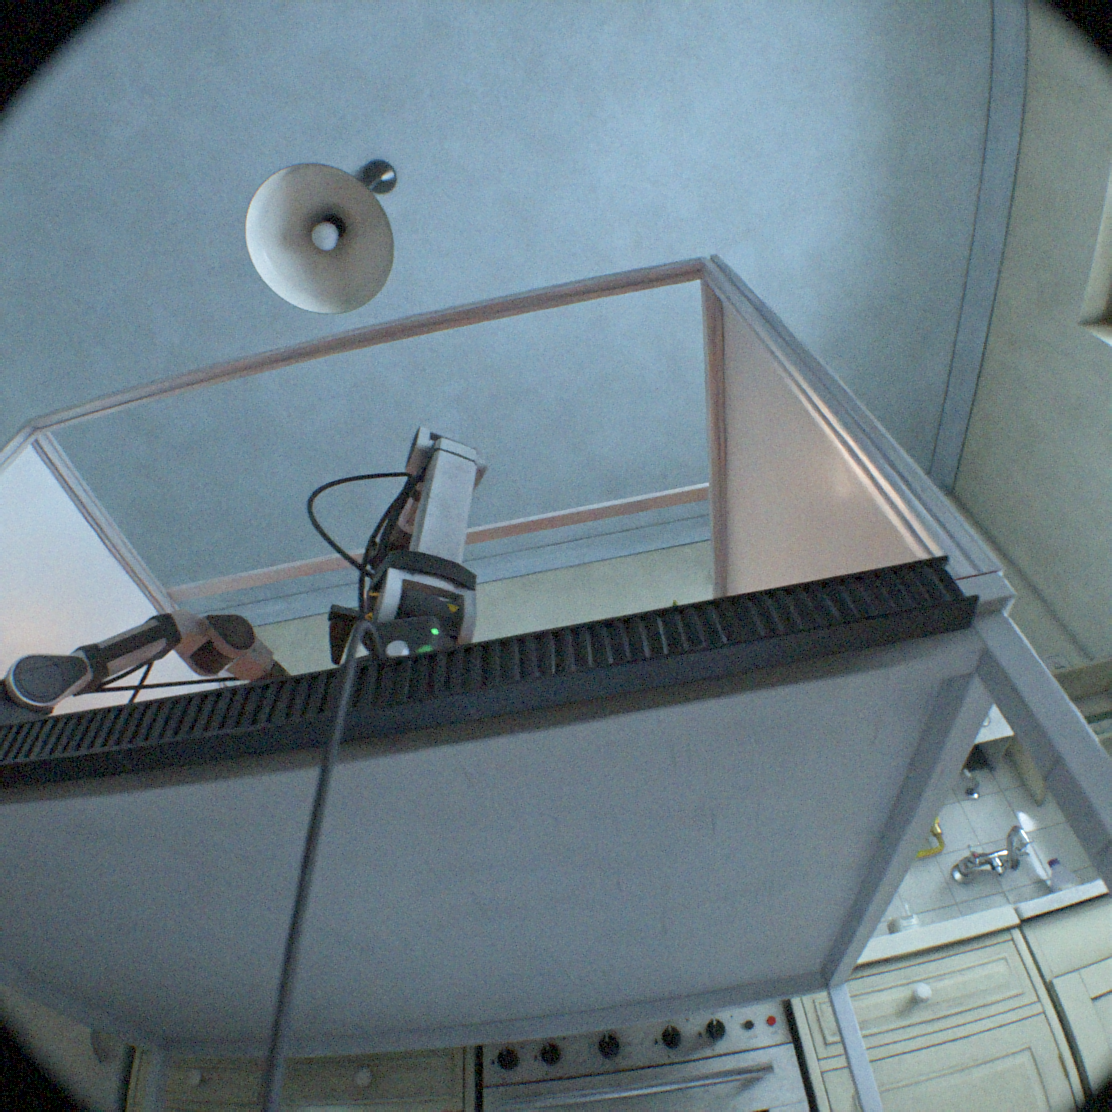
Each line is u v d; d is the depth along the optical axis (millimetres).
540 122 1928
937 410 2767
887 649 430
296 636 3033
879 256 2296
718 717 439
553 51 1797
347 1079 1142
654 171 2055
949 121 1986
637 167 2042
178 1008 935
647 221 2161
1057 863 1645
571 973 896
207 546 2890
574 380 2530
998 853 1695
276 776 440
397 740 443
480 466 793
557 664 421
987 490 2684
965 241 2272
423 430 797
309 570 1439
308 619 3110
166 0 1544
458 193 2046
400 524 940
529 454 2734
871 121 1982
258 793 453
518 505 2905
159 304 2161
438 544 662
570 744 444
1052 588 2354
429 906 686
